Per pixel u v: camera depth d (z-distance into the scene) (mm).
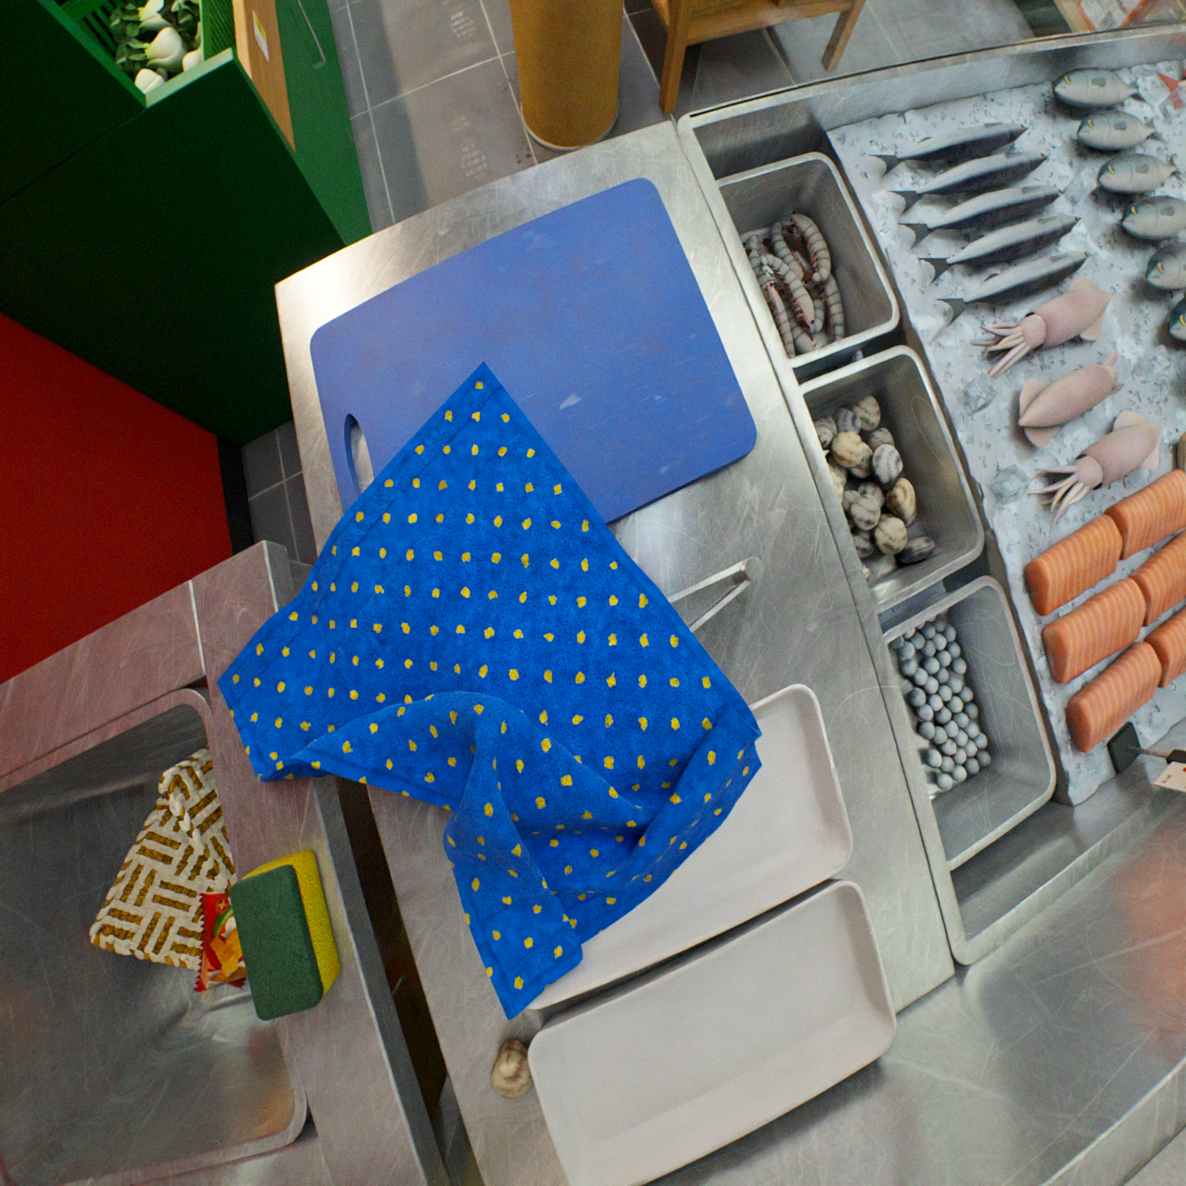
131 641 314
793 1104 256
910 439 421
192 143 583
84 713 308
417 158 1363
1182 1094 168
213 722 309
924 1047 256
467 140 1370
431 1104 425
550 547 307
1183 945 214
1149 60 436
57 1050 330
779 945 288
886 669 313
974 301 380
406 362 327
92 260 637
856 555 322
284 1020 284
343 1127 276
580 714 283
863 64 1423
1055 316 354
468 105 1388
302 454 331
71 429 721
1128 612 334
